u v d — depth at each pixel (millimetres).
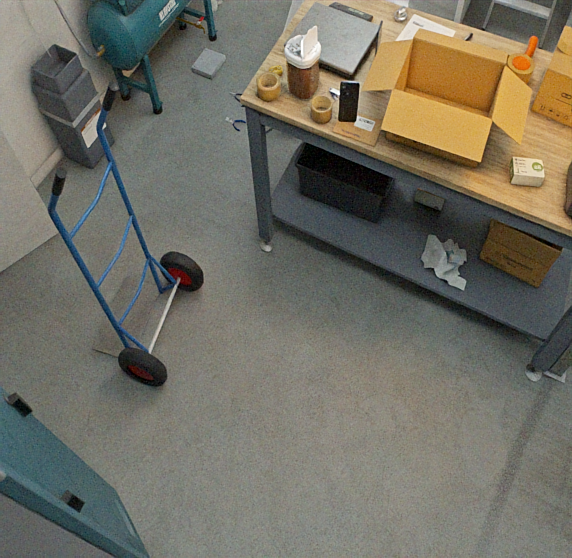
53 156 3079
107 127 3086
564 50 1890
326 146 2031
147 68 3067
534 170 1791
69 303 2658
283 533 2118
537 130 1943
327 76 2112
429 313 2589
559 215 1751
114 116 3311
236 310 2619
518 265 2359
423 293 2644
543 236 1814
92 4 3014
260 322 2584
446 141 1710
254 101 2049
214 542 2108
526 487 2185
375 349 2501
